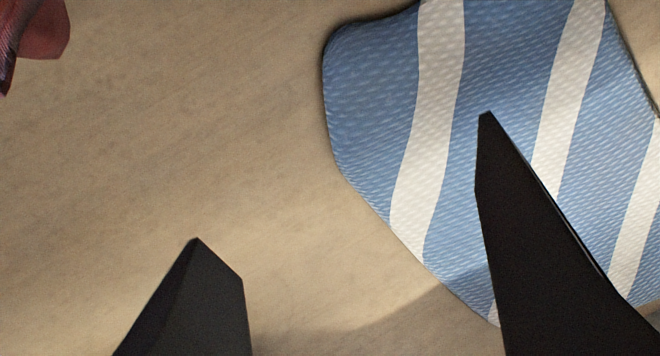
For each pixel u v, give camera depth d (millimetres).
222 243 328
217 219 321
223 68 288
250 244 334
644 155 383
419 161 336
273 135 310
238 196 319
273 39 289
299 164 321
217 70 287
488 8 308
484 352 428
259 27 284
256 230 331
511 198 120
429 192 347
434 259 372
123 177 296
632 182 389
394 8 300
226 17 278
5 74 185
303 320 368
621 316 98
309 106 309
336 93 305
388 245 362
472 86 325
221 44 283
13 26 182
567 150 363
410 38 303
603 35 337
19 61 261
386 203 344
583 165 372
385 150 326
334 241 349
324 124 316
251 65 291
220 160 307
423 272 379
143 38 271
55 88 270
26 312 312
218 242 327
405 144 328
